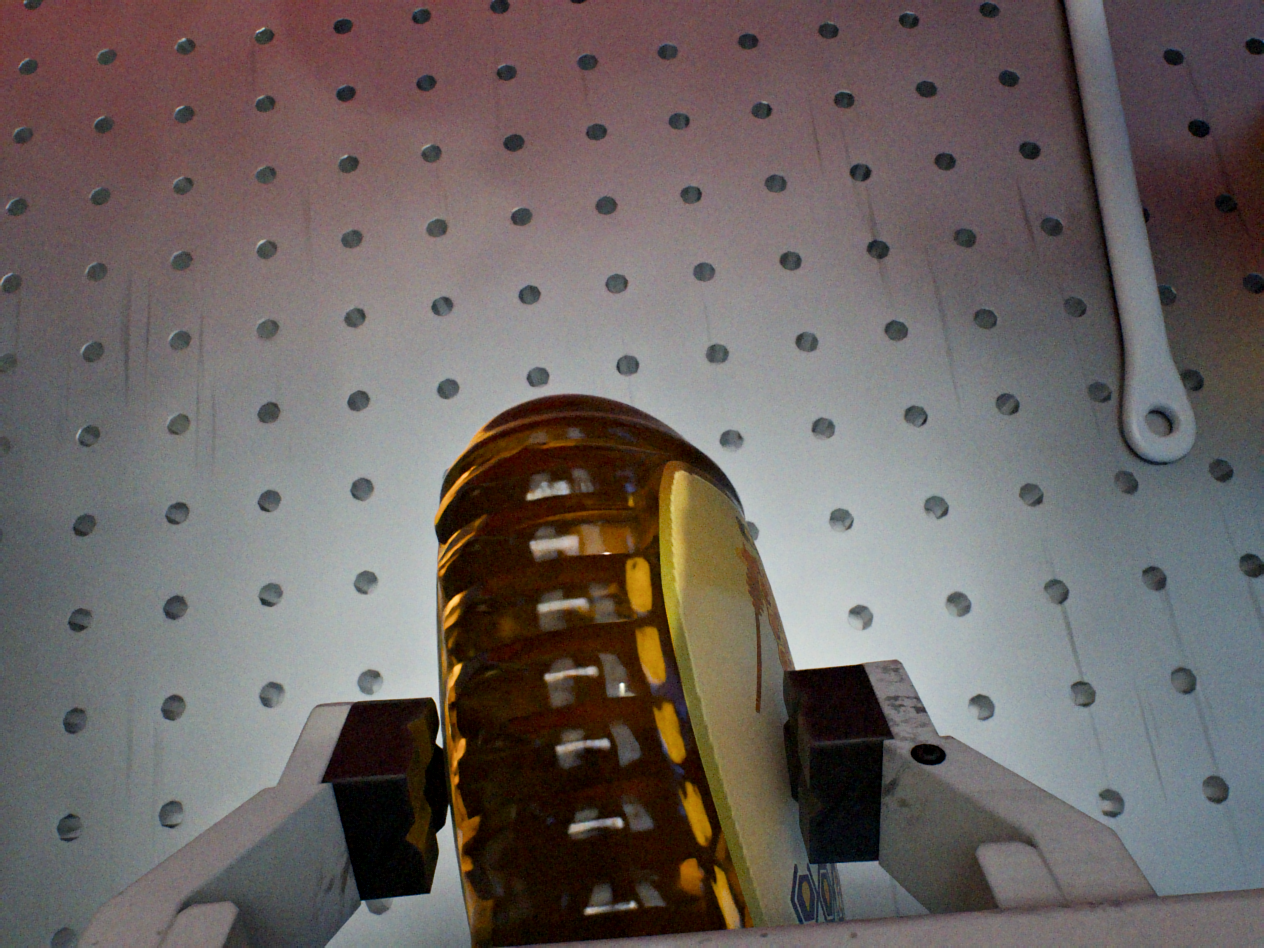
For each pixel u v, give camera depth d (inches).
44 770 9.35
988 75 11.33
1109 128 10.74
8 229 11.19
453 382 10.51
